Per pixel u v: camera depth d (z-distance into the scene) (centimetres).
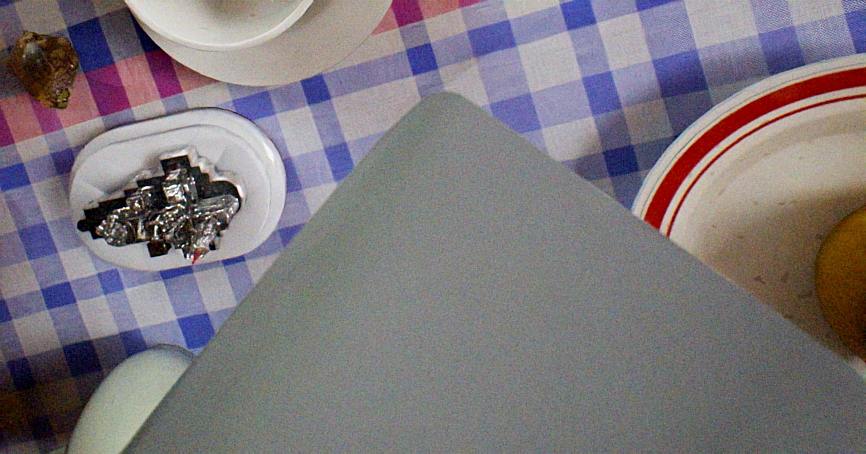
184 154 20.7
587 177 21.0
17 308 25.8
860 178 19.1
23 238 25.2
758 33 19.4
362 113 21.9
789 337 5.1
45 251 25.1
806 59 19.3
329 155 22.4
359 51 21.6
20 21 23.5
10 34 23.7
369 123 21.9
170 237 18.8
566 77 20.6
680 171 18.9
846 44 19.1
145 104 23.2
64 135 24.0
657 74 20.1
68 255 25.0
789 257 19.8
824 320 20.0
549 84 20.7
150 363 22.7
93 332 25.4
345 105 22.0
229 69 20.7
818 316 20.0
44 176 24.5
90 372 25.7
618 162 20.8
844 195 19.2
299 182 22.8
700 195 19.1
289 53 20.4
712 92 19.9
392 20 21.2
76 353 25.7
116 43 23.0
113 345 25.3
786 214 19.6
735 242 20.0
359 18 19.7
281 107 22.4
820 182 19.3
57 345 25.8
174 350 24.4
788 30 19.2
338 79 21.9
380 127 21.9
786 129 18.4
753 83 19.7
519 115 21.0
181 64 22.7
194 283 24.2
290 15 15.2
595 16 20.1
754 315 5.1
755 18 19.3
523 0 20.4
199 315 24.5
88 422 20.9
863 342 17.8
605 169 20.9
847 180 19.2
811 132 18.8
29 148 24.4
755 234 19.9
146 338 25.0
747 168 19.5
